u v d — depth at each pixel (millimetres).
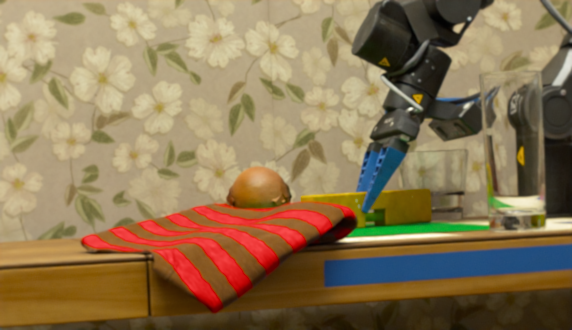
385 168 1733
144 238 1479
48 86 1941
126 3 1969
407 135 1721
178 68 1984
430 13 1797
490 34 2097
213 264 1360
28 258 1410
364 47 1756
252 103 2008
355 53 1769
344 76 2042
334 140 2036
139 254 1388
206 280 1349
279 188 1839
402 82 1775
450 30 1786
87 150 1951
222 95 1998
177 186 1980
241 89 2005
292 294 1400
